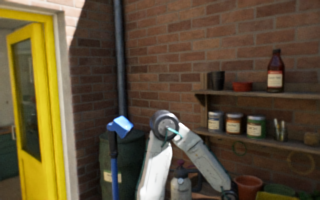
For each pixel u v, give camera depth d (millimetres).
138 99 2219
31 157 2447
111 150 1229
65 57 1961
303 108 1348
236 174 1632
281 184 1470
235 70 1584
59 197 2208
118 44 2189
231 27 1568
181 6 1805
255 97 1515
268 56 1441
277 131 1334
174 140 1003
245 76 1542
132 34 2178
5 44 4319
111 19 2208
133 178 1912
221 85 1523
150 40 2042
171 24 1881
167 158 1001
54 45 2050
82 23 2001
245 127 1545
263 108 1493
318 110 1305
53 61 2051
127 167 1882
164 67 1973
